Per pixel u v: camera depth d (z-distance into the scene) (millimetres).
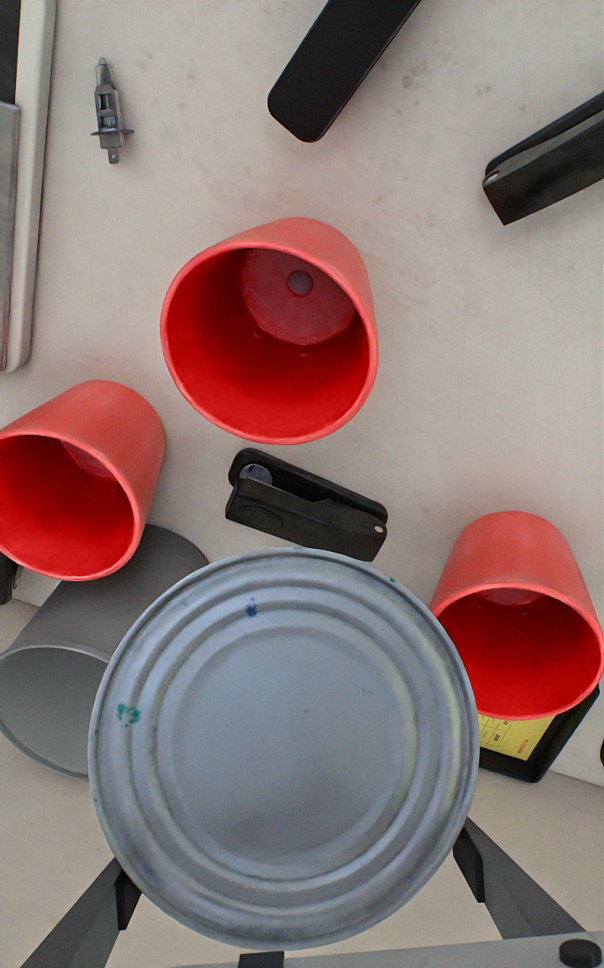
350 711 220
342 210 463
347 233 469
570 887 596
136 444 501
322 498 556
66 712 584
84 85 450
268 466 551
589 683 491
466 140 432
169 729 212
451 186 446
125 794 207
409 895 214
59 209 491
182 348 432
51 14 423
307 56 387
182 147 459
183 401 547
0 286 496
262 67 430
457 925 552
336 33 377
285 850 212
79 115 459
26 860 515
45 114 454
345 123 438
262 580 220
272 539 596
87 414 490
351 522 539
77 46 440
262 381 472
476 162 437
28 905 494
